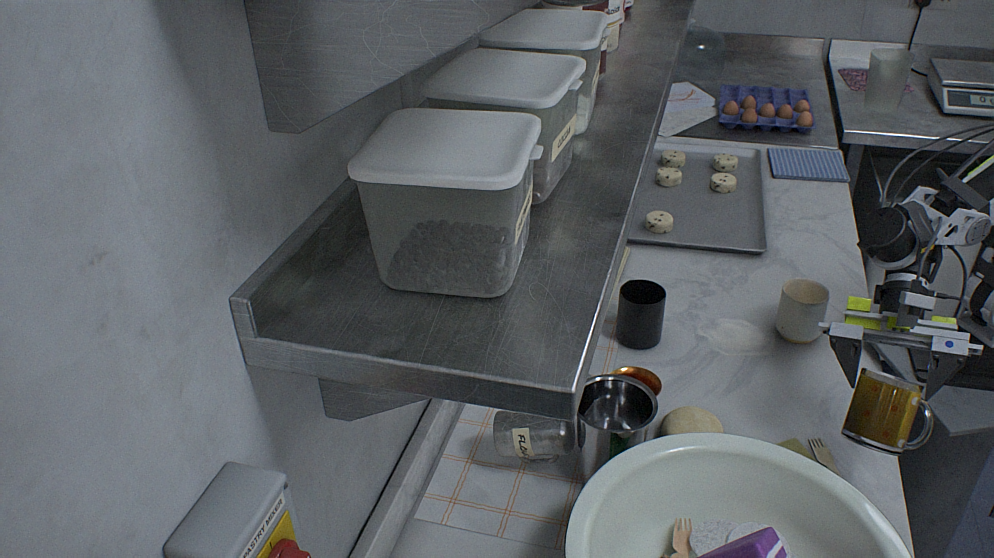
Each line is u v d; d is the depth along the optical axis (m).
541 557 1.056
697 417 1.213
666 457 1.046
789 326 1.401
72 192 0.491
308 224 0.772
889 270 1.097
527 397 0.634
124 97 0.524
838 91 2.470
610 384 1.149
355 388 0.844
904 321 1.038
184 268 0.609
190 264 0.616
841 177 1.944
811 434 1.230
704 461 1.056
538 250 0.795
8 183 0.444
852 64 2.682
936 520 1.422
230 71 0.634
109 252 0.529
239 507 0.650
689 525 1.043
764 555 0.838
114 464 0.558
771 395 1.308
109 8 0.500
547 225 0.836
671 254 1.688
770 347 1.414
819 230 1.754
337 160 0.834
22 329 0.466
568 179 0.926
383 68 0.634
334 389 0.854
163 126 0.565
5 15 0.427
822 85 2.518
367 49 0.629
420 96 1.039
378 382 0.672
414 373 0.655
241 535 0.627
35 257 0.469
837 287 1.565
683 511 1.069
